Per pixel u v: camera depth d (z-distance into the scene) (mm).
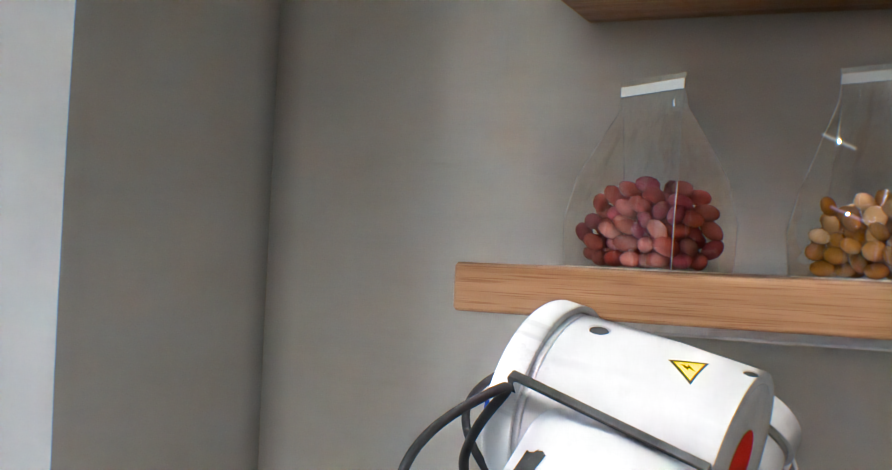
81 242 1025
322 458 1276
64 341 1008
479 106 1203
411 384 1227
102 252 1053
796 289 719
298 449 1292
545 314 412
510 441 399
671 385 374
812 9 1029
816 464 1024
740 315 735
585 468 358
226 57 1231
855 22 1024
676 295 756
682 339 1089
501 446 399
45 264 1008
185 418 1183
